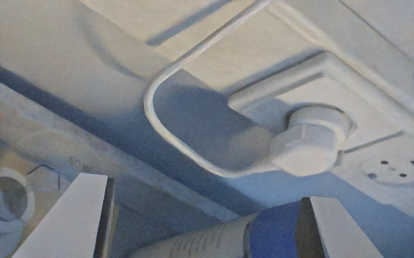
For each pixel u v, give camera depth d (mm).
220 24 437
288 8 417
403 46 477
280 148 469
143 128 612
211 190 681
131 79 557
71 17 509
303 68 446
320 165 468
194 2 425
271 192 665
